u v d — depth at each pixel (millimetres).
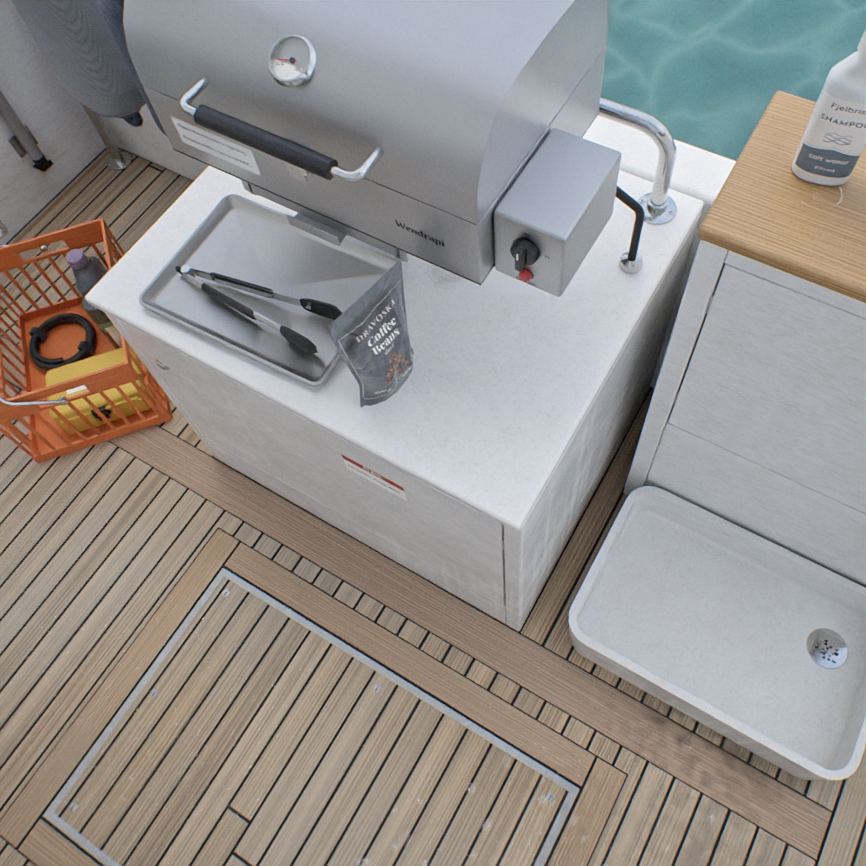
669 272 1285
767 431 1258
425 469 1100
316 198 1040
